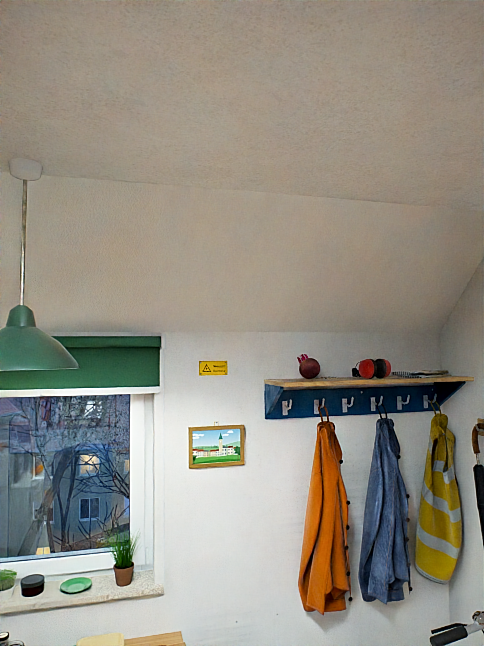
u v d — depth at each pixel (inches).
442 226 71.03
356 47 32.55
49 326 69.46
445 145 48.14
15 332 47.70
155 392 72.40
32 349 46.47
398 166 53.54
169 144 47.37
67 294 66.34
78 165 52.17
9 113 40.69
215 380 76.00
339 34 31.19
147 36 31.16
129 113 41.16
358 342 83.07
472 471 78.85
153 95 38.36
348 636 78.47
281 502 77.26
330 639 77.62
